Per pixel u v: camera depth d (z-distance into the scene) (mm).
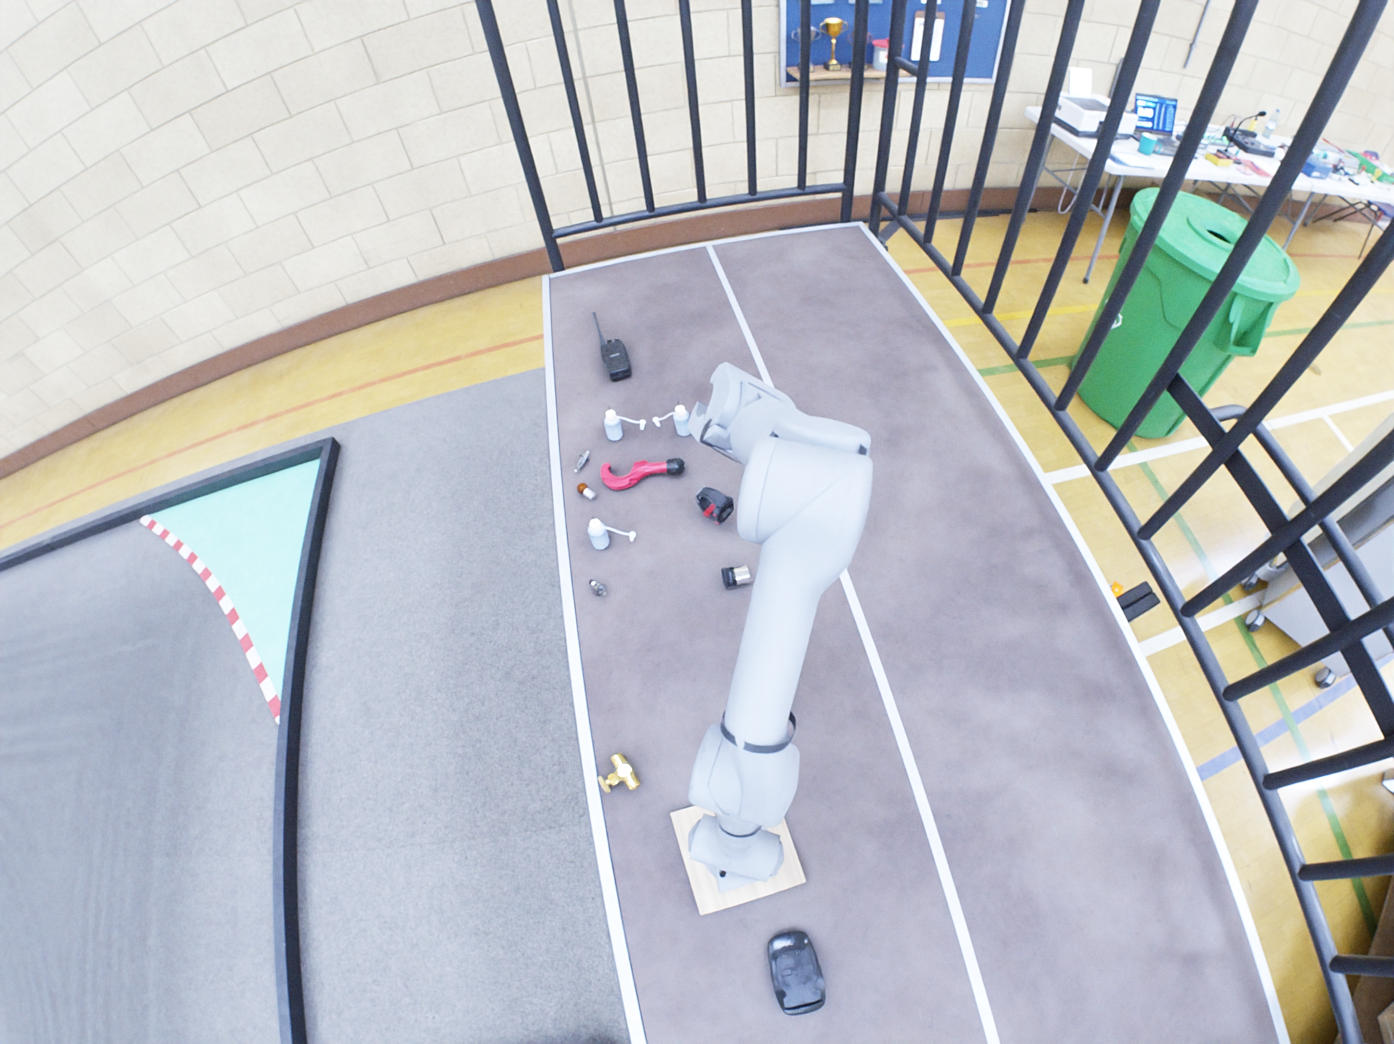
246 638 1901
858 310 1392
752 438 447
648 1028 653
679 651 960
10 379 2258
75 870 1390
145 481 2475
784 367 1295
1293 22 1923
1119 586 1669
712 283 1491
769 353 1323
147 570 2135
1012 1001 622
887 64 1177
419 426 2415
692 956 706
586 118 2317
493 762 1633
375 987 1269
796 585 327
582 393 1300
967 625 939
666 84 2252
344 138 2068
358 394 2597
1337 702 1416
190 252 2214
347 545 2104
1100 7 2016
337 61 1778
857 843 775
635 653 963
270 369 2833
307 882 1432
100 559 2205
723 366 553
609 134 2410
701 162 1398
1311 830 1224
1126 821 733
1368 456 426
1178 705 1524
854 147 1417
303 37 1643
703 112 2403
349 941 1340
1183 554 1802
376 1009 1234
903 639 938
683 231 2939
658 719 901
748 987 677
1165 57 2233
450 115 2139
